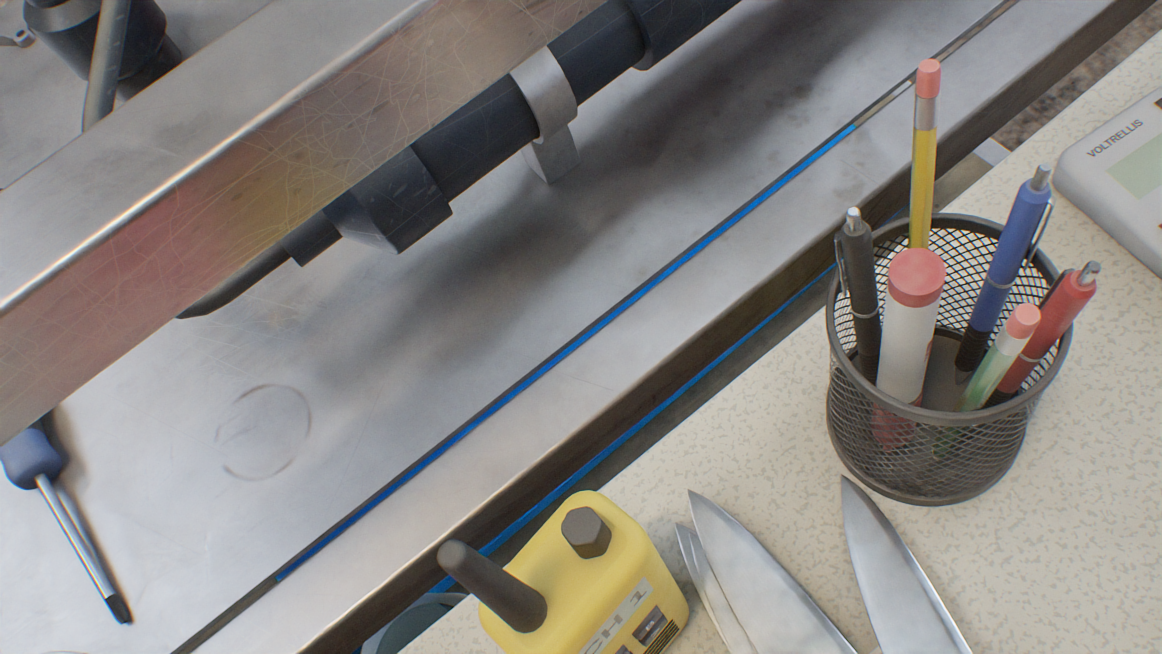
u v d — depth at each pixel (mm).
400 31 253
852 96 528
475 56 274
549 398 490
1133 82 471
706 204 516
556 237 528
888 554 386
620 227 522
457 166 461
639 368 487
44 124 670
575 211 533
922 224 340
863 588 381
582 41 464
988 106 518
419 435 490
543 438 480
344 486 485
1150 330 412
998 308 356
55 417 547
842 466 414
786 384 437
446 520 471
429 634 420
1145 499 381
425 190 451
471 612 420
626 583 302
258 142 249
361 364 517
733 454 428
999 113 533
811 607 375
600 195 535
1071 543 380
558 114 474
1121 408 400
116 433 532
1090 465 392
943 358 424
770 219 510
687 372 510
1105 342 414
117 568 492
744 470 423
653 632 352
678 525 413
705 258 508
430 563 476
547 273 518
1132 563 371
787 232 504
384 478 483
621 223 523
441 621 422
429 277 534
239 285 461
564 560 304
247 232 267
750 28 567
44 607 491
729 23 573
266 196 262
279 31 260
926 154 312
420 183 449
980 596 378
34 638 484
